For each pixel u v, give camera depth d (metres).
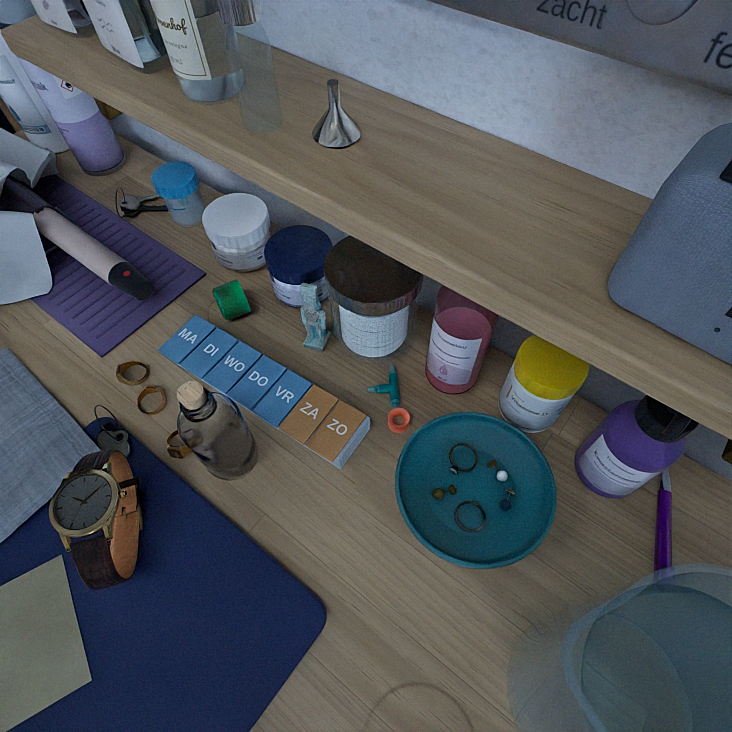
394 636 0.302
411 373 0.404
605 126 0.256
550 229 0.252
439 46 0.282
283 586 0.314
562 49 0.244
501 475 0.344
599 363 0.223
